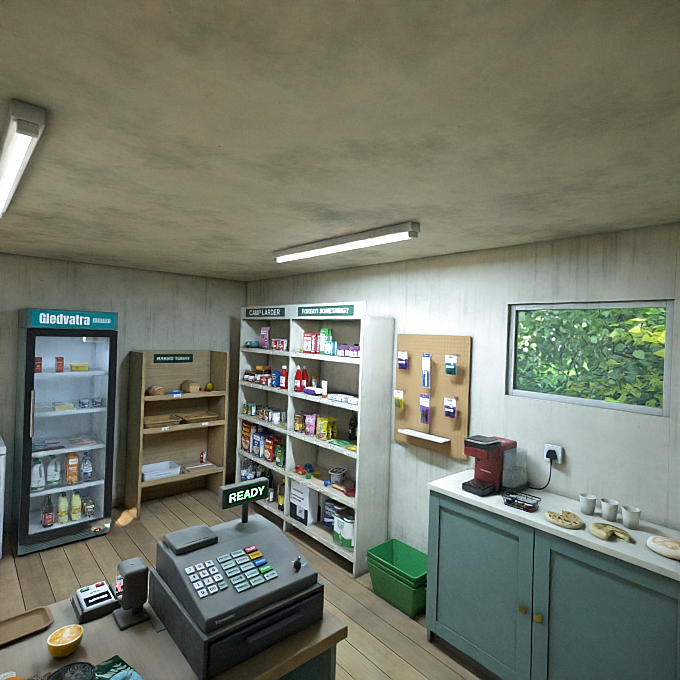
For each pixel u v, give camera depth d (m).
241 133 1.237
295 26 0.800
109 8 0.776
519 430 2.549
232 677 1.039
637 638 1.736
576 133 1.176
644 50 0.841
